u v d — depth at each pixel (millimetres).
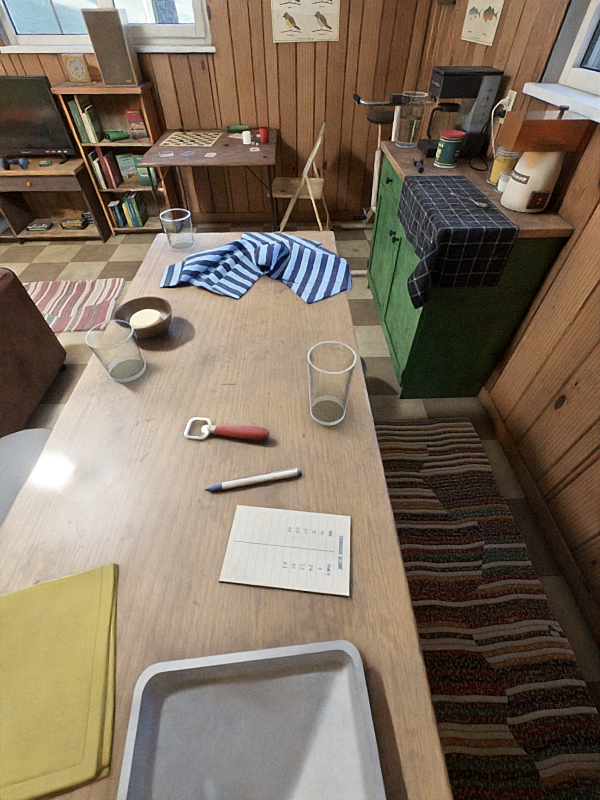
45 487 531
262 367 704
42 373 1797
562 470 1311
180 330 782
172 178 3070
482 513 1460
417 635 409
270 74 2597
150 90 2640
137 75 2434
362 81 2643
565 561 1294
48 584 442
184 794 324
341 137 2898
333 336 768
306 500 518
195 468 553
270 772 333
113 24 2205
